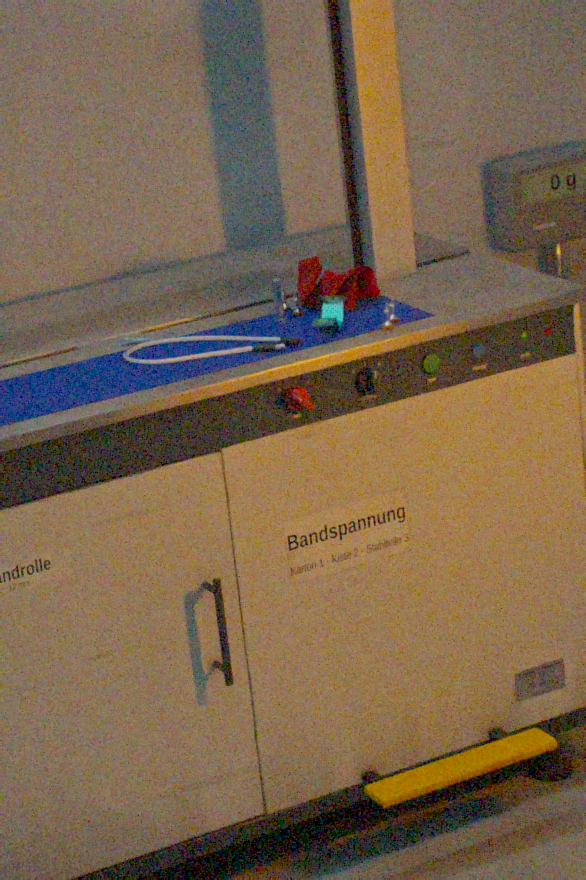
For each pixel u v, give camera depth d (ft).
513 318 11.935
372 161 12.411
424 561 12.089
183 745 11.684
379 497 11.875
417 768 12.097
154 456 11.253
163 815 11.724
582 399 12.304
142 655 11.463
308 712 11.980
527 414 12.169
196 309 12.454
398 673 12.175
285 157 13.671
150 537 11.335
